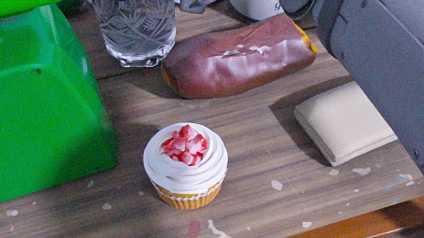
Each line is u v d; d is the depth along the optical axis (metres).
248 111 0.505
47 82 0.372
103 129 0.431
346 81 0.525
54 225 0.436
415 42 0.231
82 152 0.437
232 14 0.596
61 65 0.376
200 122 0.499
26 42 0.371
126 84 0.534
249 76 0.487
